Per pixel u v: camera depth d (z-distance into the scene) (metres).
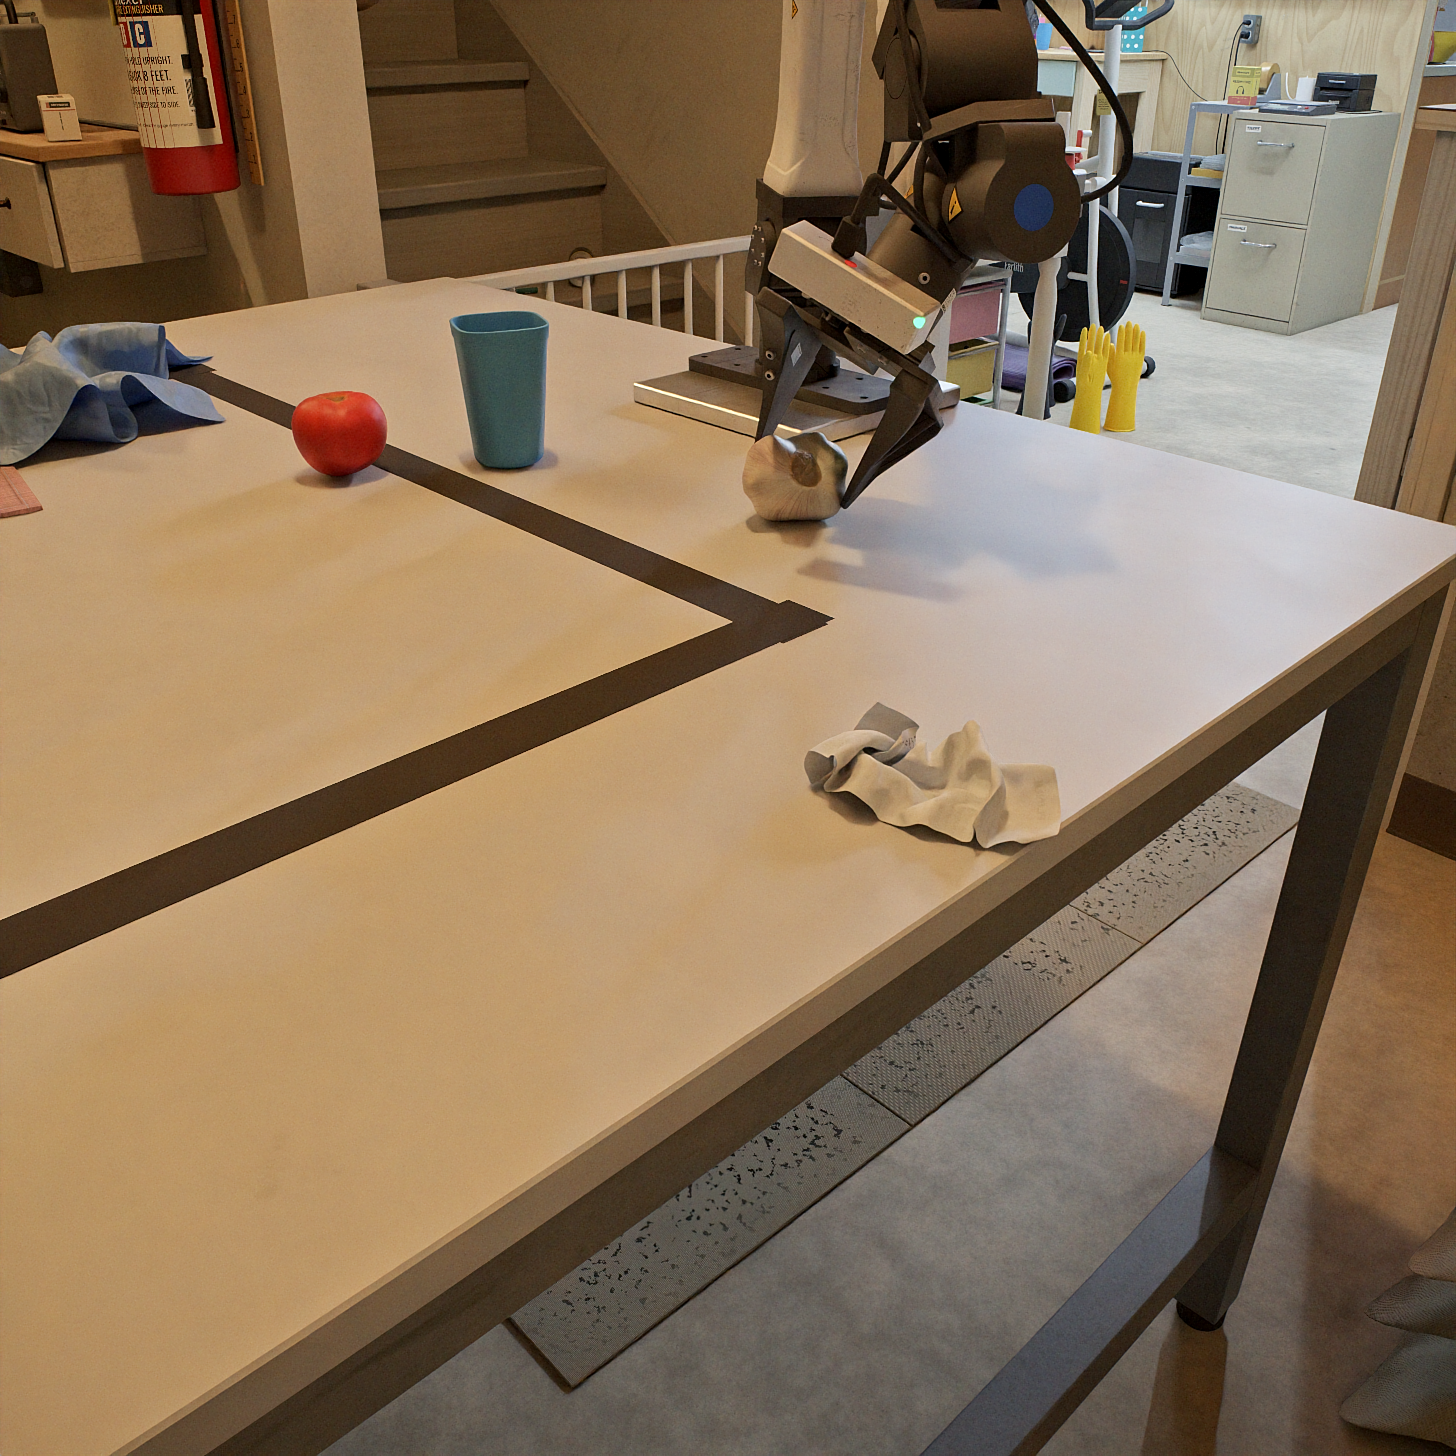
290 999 0.441
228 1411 0.320
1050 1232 1.289
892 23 0.731
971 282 2.618
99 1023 0.430
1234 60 5.109
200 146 1.532
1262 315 4.794
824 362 1.044
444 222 2.498
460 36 2.885
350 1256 0.350
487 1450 1.091
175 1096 0.401
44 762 0.577
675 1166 0.442
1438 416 1.660
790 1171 1.352
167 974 0.452
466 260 2.560
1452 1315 1.029
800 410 1.007
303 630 0.697
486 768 0.573
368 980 0.450
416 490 0.894
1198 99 5.269
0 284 2.337
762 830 0.531
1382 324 4.943
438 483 0.906
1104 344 3.550
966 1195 1.330
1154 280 5.332
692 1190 1.330
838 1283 1.238
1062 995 1.590
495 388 0.893
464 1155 0.382
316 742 0.593
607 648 0.678
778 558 0.786
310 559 0.785
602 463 0.944
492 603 0.728
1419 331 2.773
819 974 0.453
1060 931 1.699
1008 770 0.551
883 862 0.512
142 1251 0.351
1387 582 0.758
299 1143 0.385
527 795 0.554
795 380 0.824
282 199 1.560
